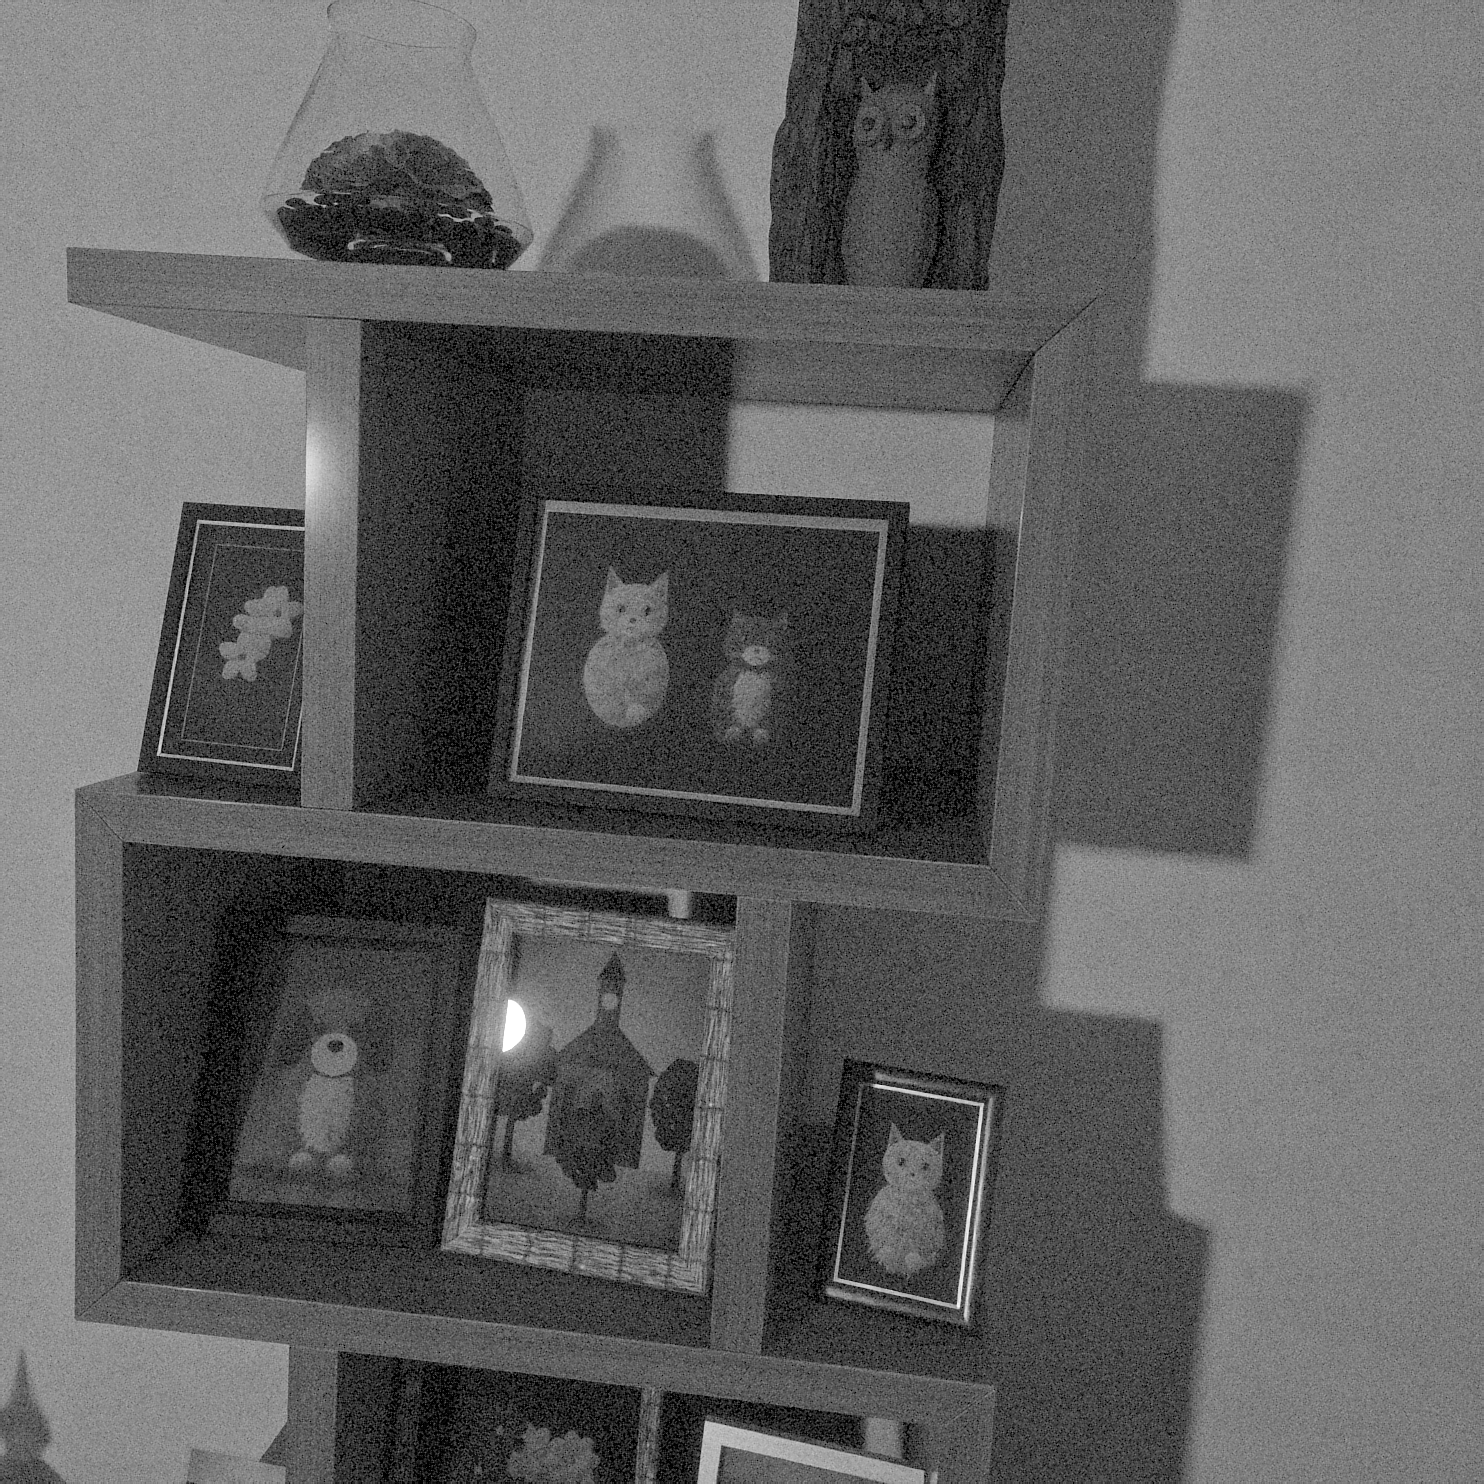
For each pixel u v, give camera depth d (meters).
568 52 1.363
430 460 1.142
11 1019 1.577
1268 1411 1.473
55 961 1.561
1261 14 1.290
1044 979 1.437
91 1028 1.080
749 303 0.948
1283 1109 1.427
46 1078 1.583
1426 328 1.310
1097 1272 1.474
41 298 1.458
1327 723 1.369
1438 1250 1.429
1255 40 1.293
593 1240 1.145
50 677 1.515
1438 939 1.386
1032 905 0.983
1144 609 1.374
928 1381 1.042
